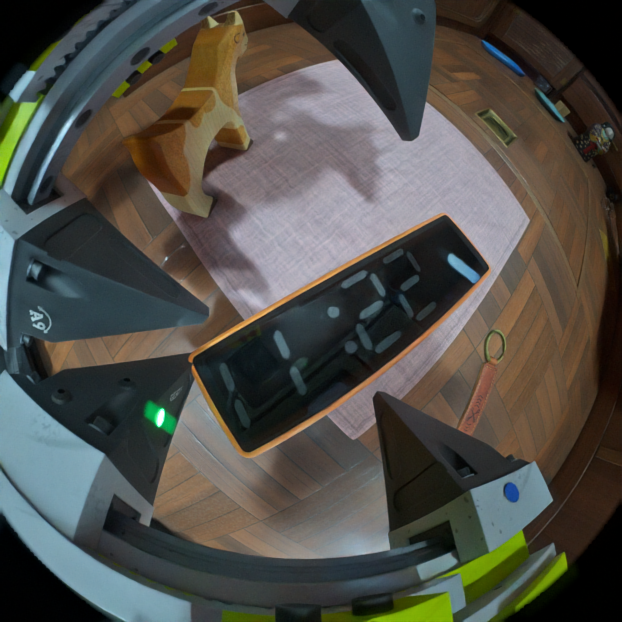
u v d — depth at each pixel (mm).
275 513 151
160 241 161
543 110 223
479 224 172
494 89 202
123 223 160
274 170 166
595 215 203
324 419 158
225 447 153
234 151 166
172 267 160
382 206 168
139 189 162
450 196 172
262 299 160
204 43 59
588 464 100
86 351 152
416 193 170
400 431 73
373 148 172
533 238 177
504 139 192
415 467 58
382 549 150
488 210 173
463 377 164
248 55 179
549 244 179
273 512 151
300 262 163
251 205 164
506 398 165
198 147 106
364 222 166
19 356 106
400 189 170
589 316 180
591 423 151
